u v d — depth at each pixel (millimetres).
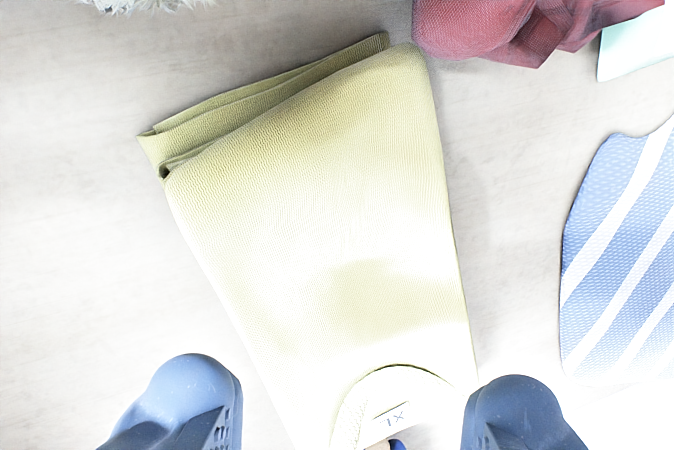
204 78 184
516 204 271
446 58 172
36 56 163
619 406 429
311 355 241
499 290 302
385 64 174
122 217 199
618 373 394
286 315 223
